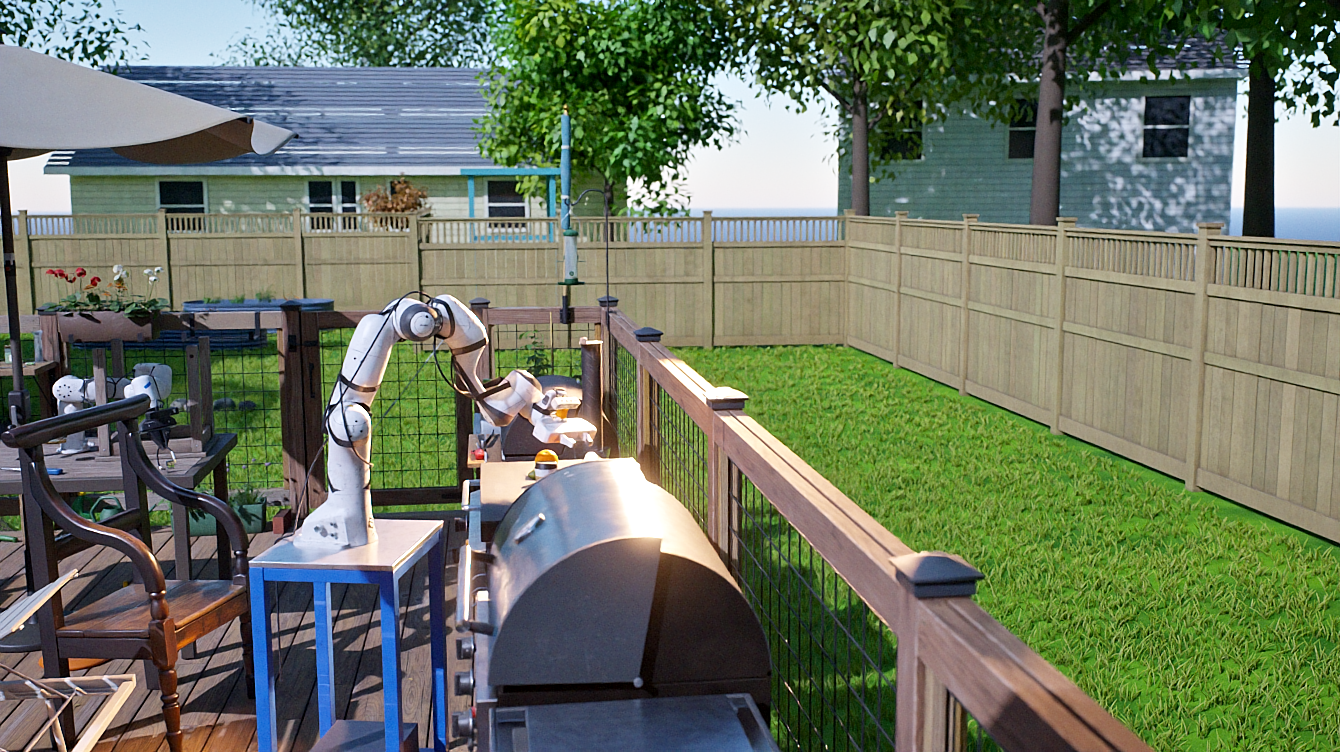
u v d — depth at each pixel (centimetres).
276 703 459.9
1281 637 648.6
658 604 229.6
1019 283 1279.7
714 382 1527.3
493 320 721.4
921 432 1185.7
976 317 1392.9
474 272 1822.2
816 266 1871.8
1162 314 1010.5
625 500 253.0
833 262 1873.8
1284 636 642.3
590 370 451.3
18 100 452.2
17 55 485.5
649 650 230.5
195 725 441.0
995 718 170.3
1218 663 599.2
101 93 470.1
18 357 515.6
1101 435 1111.7
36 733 436.2
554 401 371.5
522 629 224.6
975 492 952.3
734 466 376.3
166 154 585.9
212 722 443.5
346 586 597.7
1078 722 153.8
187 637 421.6
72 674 488.5
